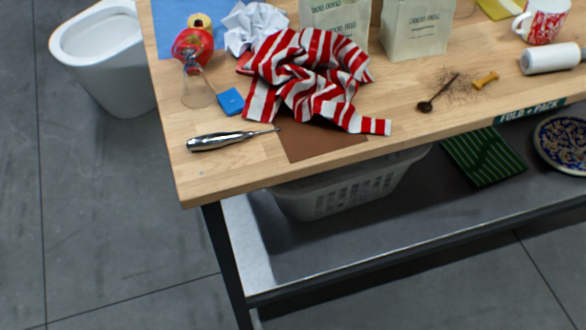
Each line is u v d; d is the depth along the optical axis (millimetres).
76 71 2005
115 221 1995
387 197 1649
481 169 1683
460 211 1610
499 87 1128
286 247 1562
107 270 1878
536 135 1734
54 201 2059
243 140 1071
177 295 1813
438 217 1601
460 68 1165
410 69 1170
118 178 2111
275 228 1601
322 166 1041
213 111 1120
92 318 1777
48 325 1769
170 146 1069
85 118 2306
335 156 1038
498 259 1843
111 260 1900
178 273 1860
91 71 2000
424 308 1752
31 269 1892
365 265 1539
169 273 1862
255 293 1483
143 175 2114
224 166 1035
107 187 2087
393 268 1839
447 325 1716
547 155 1687
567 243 1868
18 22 2710
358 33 1135
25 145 2230
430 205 1626
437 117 1086
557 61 1113
